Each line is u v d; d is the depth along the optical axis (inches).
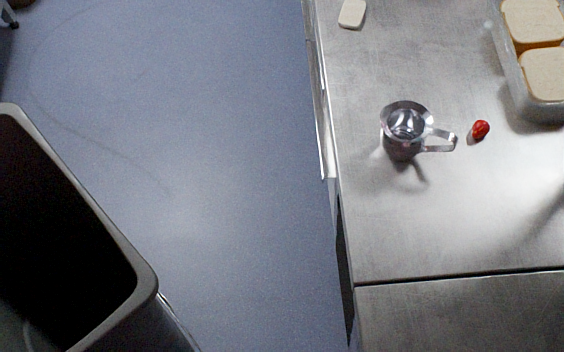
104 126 84.19
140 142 82.55
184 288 71.55
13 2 94.93
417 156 38.55
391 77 41.92
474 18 44.33
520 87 39.62
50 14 95.66
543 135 38.92
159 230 75.59
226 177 79.09
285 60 88.89
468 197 36.89
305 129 82.43
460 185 37.34
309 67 63.61
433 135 35.60
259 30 92.16
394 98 40.98
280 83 86.73
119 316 35.05
